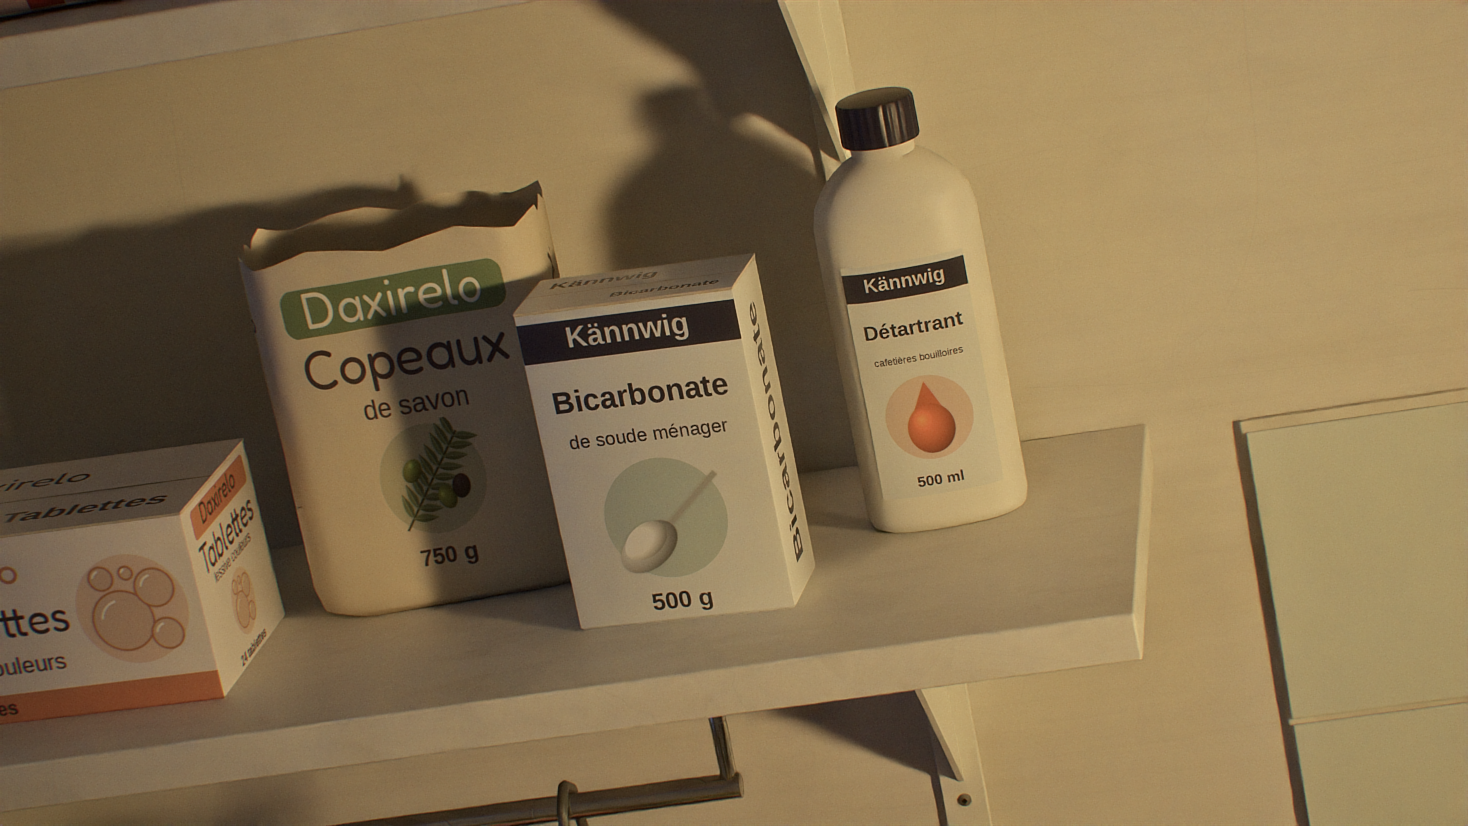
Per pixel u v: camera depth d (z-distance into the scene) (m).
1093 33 1.858
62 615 1.790
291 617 1.881
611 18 1.882
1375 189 1.866
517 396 1.817
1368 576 1.918
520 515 1.834
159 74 1.917
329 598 1.854
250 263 1.835
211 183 1.931
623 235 1.916
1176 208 1.880
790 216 1.903
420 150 1.914
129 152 1.931
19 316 1.964
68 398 1.975
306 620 1.872
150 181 1.934
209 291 1.949
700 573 1.765
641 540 1.765
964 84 1.873
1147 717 1.963
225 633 1.800
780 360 1.926
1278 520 1.914
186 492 1.791
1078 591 1.715
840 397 1.929
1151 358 1.905
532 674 1.746
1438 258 1.873
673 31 1.881
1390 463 1.899
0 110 1.932
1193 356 1.902
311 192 1.927
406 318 1.809
